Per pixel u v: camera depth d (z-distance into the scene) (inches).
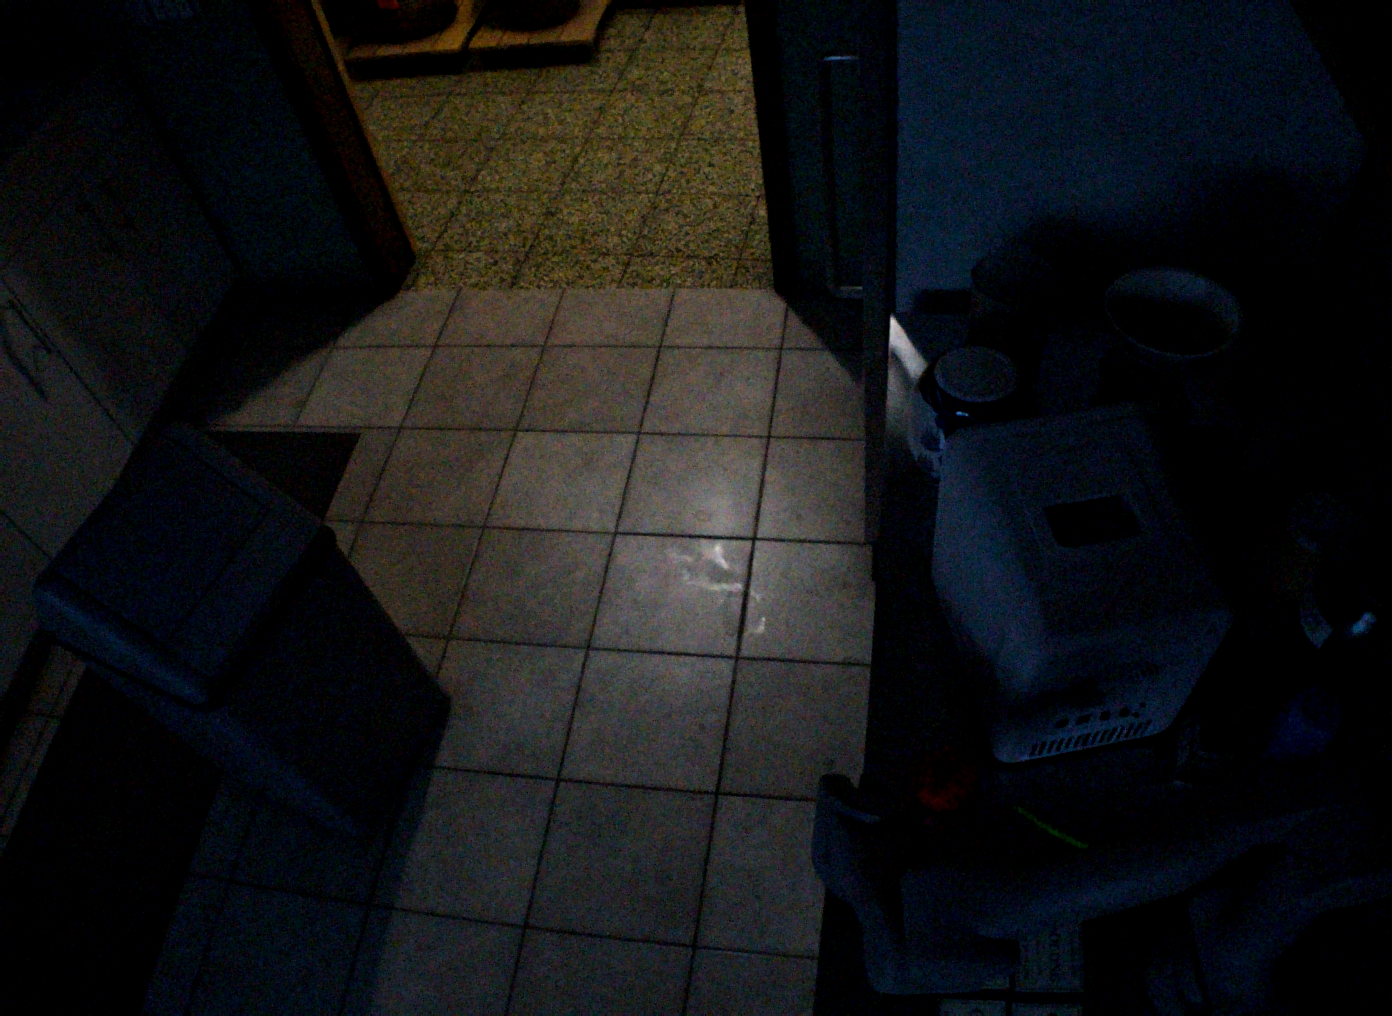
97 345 92.59
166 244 101.23
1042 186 51.29
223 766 75.79
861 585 86.12
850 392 99.03
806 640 83.57
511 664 84.95
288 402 106.58
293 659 63.23
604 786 77.76
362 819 75.10
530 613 87.76
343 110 99.80
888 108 48.95
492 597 89.12
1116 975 34.71
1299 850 19.72
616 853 74.48
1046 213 52.66
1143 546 33.19
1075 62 45.19
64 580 52.78
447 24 145.01
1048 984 34.63
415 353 108.82
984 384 43.45
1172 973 33.68
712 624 85.35
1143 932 35.50
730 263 112.10
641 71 139.36
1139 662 33.50
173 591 56.33
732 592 87.00
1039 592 32.71
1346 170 47.30
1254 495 46.33
